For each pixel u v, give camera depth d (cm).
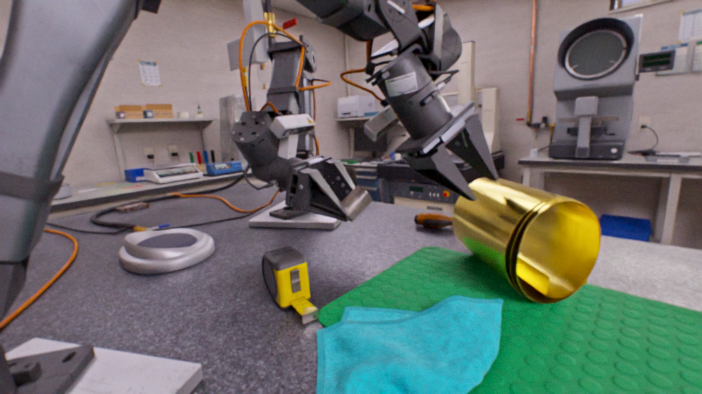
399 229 66.5
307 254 56.0
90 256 60.9
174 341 34.3
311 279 46.7
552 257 42.2
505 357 29.1
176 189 213.7
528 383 26.1
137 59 253.3
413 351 28.6
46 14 18.7
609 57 210.7
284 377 28.5
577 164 216.1
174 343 34.0
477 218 43.3
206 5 289.7
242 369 29.7
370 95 415.3
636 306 35.6
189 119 257.3
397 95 38.8
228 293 43.9
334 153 432.6
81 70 20.0
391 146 407.5
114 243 67.8
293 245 60.7
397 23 34.6
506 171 318.8
